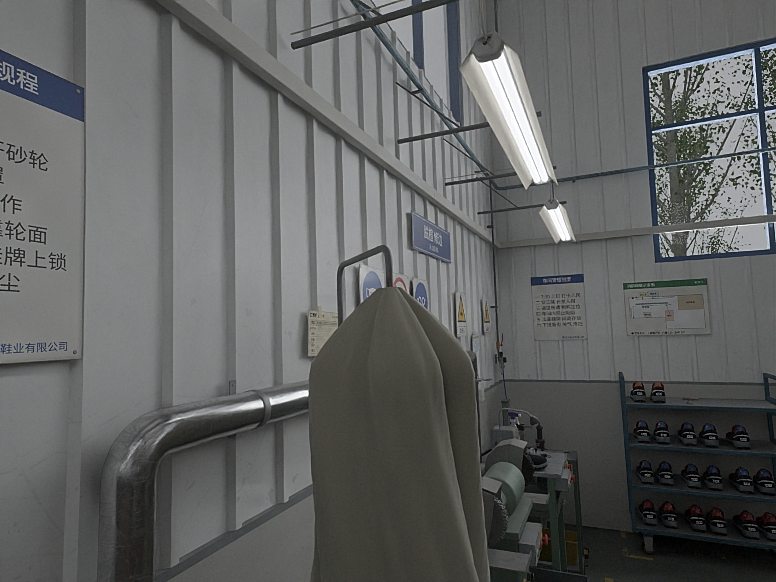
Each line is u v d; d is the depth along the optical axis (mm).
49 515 851
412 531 925
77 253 897
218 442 1217
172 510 1059
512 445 2344
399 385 962
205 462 1175
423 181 2627
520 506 2140
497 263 4673
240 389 1274
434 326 1072
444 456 966
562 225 3266
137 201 1045
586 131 4434
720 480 3550
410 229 2569
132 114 1048
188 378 1142
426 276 2759
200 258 1198
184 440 965
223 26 1240
